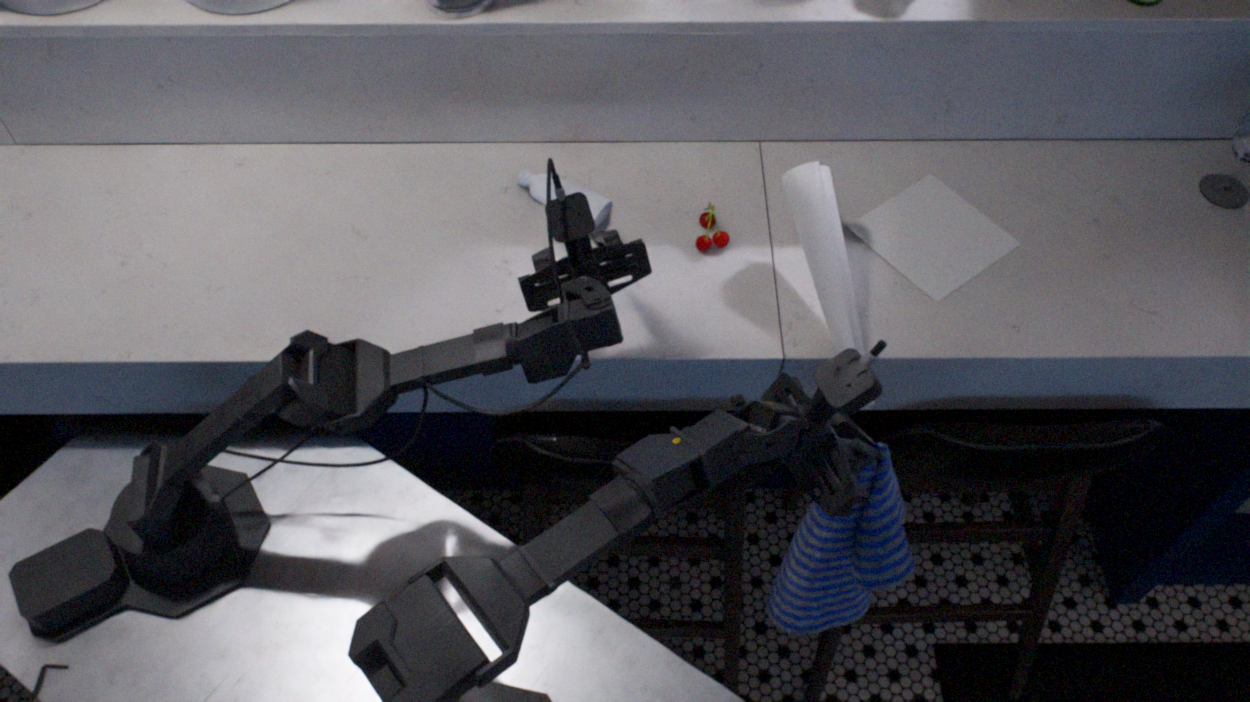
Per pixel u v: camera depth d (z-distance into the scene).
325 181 1.484
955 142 1.525
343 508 1.378
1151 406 1.412
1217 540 2.014
